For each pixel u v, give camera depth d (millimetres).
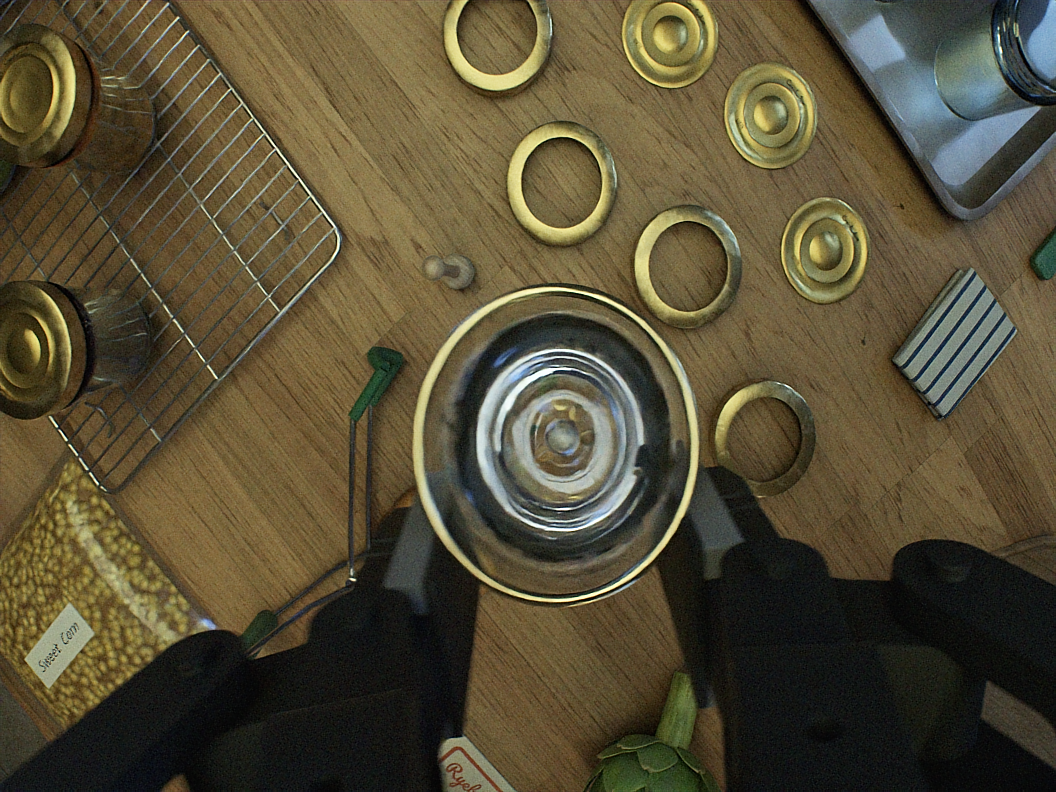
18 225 469
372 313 473
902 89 444
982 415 474
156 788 61
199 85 454
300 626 504
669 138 454
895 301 464
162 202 465
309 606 434
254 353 478
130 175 445
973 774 68
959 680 67
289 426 484
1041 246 452
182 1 446
